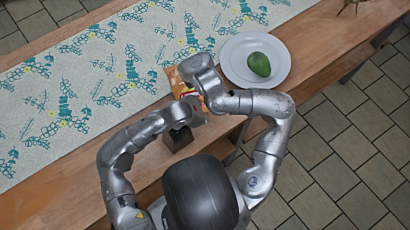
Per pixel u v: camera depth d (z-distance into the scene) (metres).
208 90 0.725
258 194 0.727
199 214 0.526
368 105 2.089
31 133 1.035
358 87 2.135
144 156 1.026
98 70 1.126
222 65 1.122
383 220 1.833
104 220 1.382
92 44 1.162
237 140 1.461
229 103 0.744
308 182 1.893
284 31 1.221
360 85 2.139
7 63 1.125
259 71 1.094
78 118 1.059
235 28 1.213
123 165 0.806
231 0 1.259
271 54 1.170
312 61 1.179
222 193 0.542
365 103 2.093
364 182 1.909
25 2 2.270
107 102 1.084
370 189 1.896
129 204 0.729
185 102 0.807
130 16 1.213
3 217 0.943
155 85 1.114
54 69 1.120
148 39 1.180
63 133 1.039
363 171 1.931
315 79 1.670
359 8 1.274
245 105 0.754
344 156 1.959
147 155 1.028
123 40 1.174
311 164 1.932
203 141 1.052
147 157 1.025
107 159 0.785
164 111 0.766
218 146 1.519
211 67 0.762
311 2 1.271
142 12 1.221
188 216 0.530
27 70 1.115
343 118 2.049
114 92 1.098
